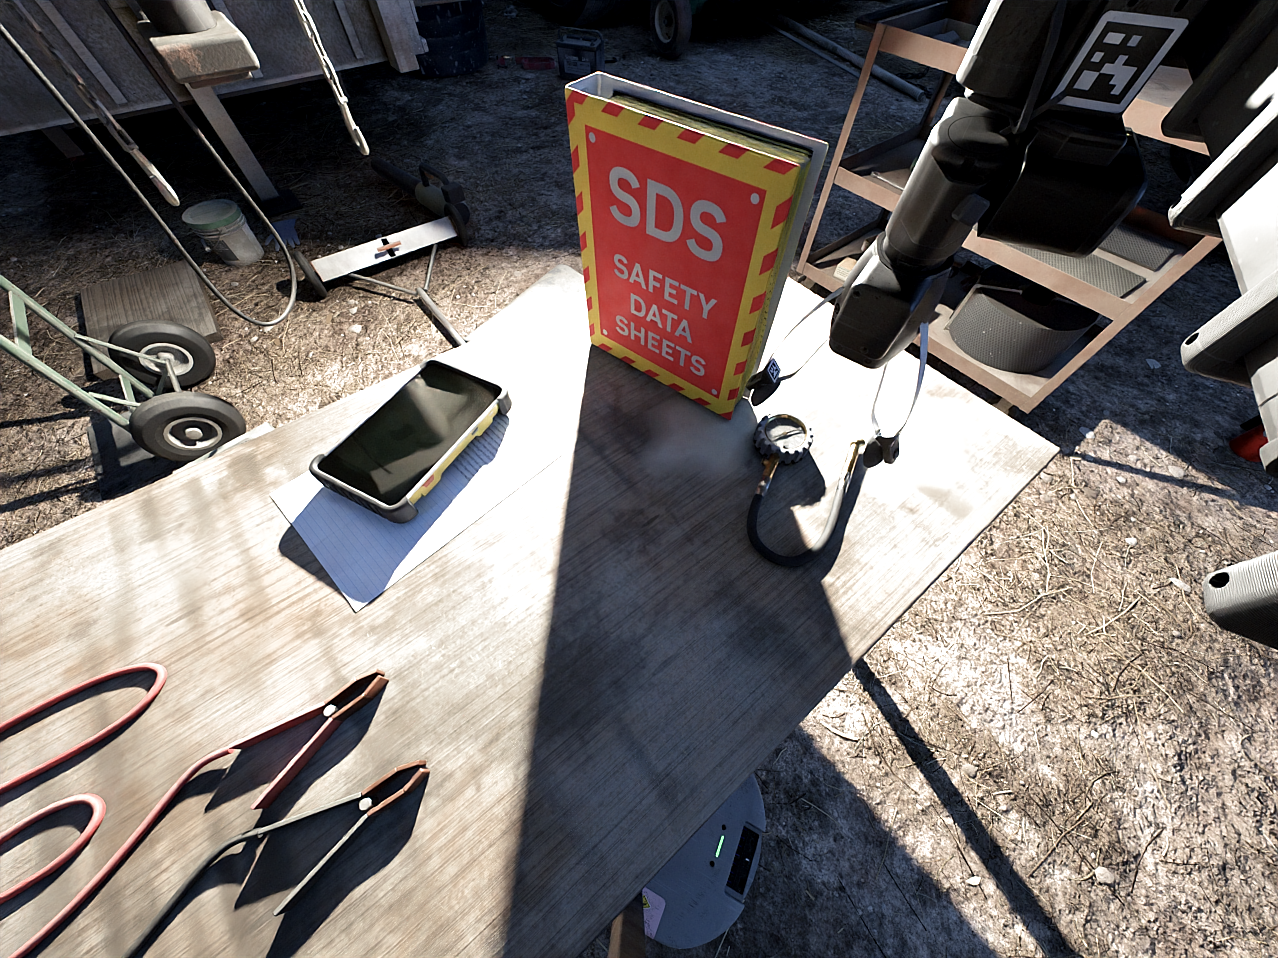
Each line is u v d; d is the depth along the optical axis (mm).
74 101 1816
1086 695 1149
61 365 1712
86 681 435
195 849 375
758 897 939
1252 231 128
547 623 476
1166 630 1244
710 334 539
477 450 593
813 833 996
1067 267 1315
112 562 505
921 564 517
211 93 1945
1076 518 1426
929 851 983
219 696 435
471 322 1881
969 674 1175
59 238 2146
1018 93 222
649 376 670
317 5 2030
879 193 1490
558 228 2268
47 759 407
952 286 1839
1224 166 140
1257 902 951
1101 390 1723
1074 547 1373
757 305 472
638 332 617
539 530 533
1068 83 208
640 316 593
